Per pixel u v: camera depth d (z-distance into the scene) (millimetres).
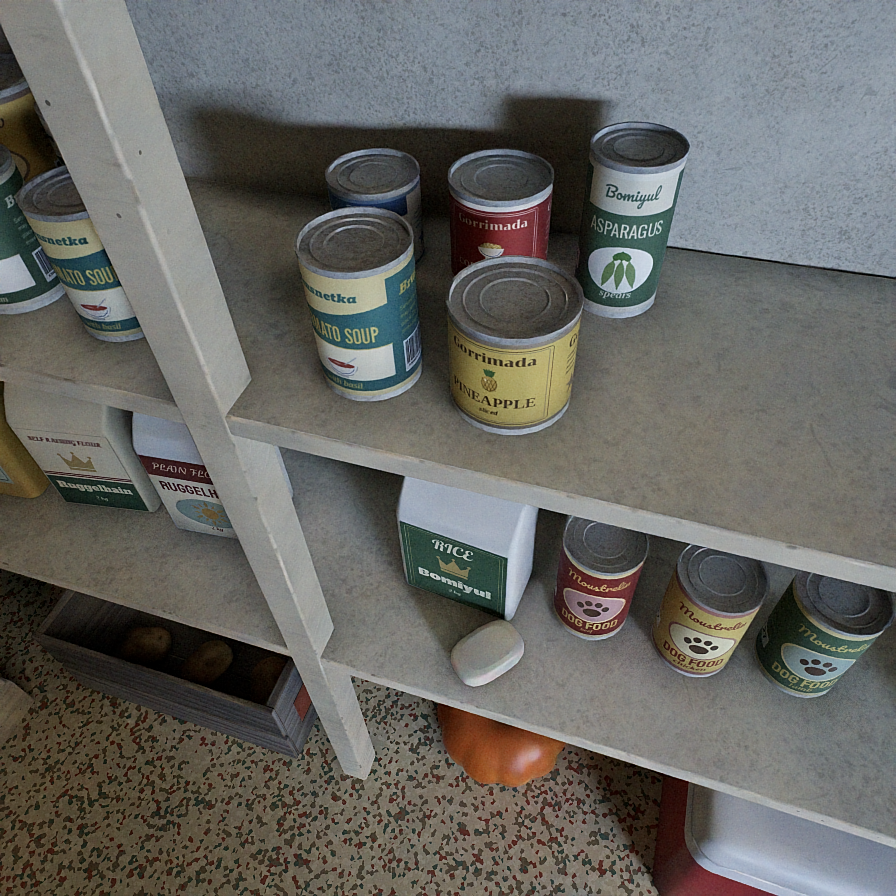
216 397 491
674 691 768
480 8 537
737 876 807
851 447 467
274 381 527
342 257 446
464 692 774
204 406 502
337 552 899
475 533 725
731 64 513
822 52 491
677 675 780
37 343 565
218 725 1161
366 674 795
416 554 796
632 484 453
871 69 490
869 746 726
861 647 673
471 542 730
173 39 635
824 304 566
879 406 491
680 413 493
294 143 673
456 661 773
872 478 450
